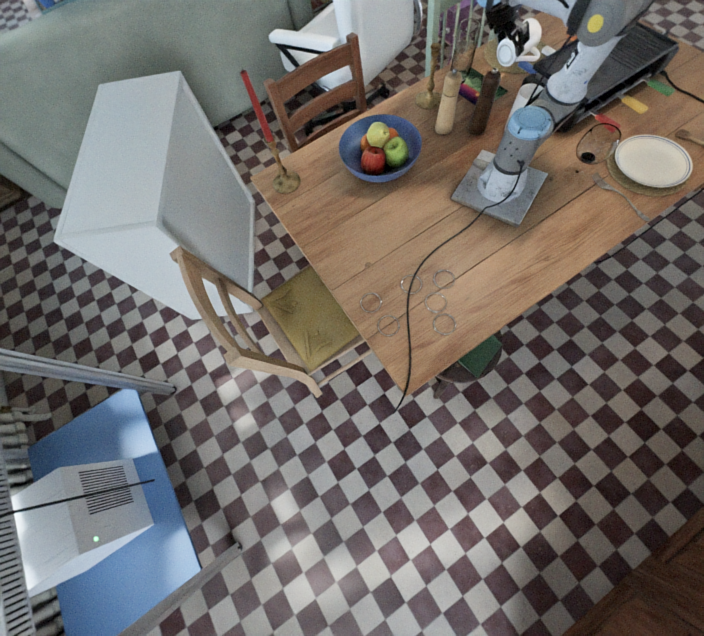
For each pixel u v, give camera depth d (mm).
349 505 1322
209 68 1739
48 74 1417
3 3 3130
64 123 1576
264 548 1296
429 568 1222
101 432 1291
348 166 889
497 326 766
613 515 1227
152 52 1556
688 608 891
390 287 829
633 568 1166
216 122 1984
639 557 1175
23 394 1634
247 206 1846
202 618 1232
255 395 1521
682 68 1004
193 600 1255
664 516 1211
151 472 1219
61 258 1927
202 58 1686
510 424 1374
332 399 1481
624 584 1081
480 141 975
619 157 885
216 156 1504
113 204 1012
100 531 962
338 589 1225
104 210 1006
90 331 1729
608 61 906
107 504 1034
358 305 819
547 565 1192
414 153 931
